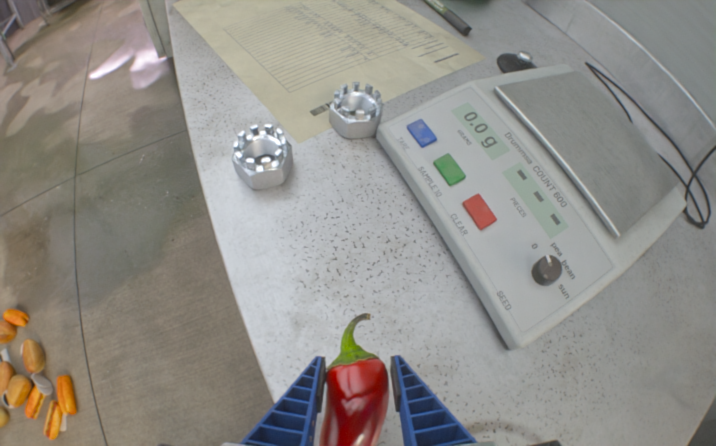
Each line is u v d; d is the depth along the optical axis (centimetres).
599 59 44.8
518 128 27.1
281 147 27.6
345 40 40.7
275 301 24.3
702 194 32.9
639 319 24.2
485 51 42.0
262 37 40.6
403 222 27.9
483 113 28.2
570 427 20.0
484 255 23.9
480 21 46.7
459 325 23.9
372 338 23.3
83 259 117.3
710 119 29.8
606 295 25.3
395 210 28.5
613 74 43.6
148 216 128.5
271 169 27.1
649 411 19.9
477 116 28.2
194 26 42.4
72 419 87.2
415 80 37.2
